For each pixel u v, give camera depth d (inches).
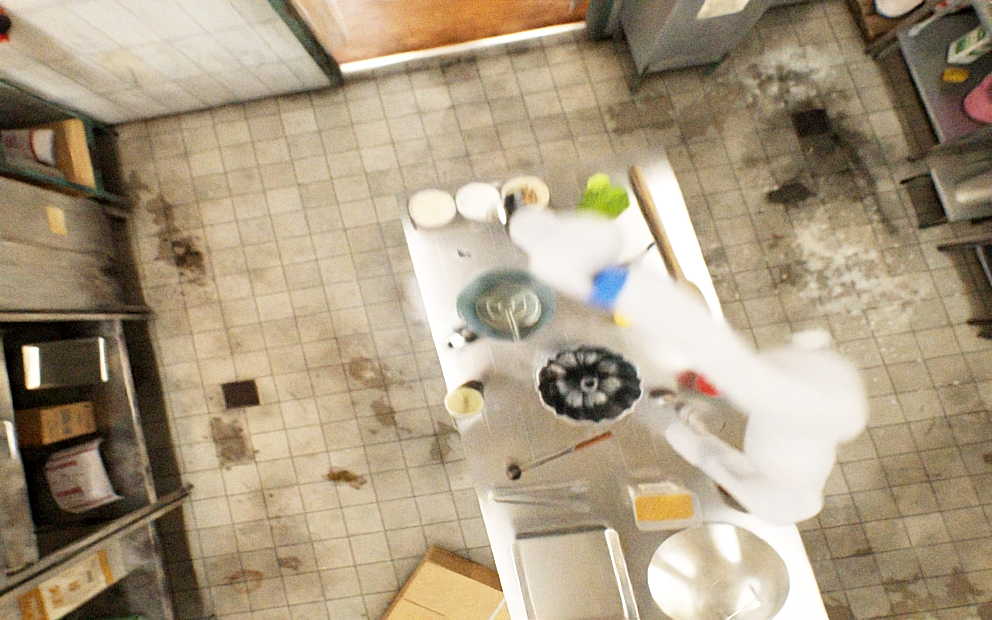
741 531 31.66
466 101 69.95
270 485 65.61
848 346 63.86
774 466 16.27
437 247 34.96
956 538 60.82
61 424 55.74
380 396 66.14
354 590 63.67
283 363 67.26
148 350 68.39
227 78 65.31
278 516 65.13
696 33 56.05
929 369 63.07
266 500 65.43
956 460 61.77
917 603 60.27
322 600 63.73
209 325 68.33
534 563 32.37
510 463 33.15
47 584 49.24
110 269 63.27
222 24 54.75
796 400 11.40
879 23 65.80
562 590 32.11
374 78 71.00
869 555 61.10
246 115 71.37
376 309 67.42
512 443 33.28
